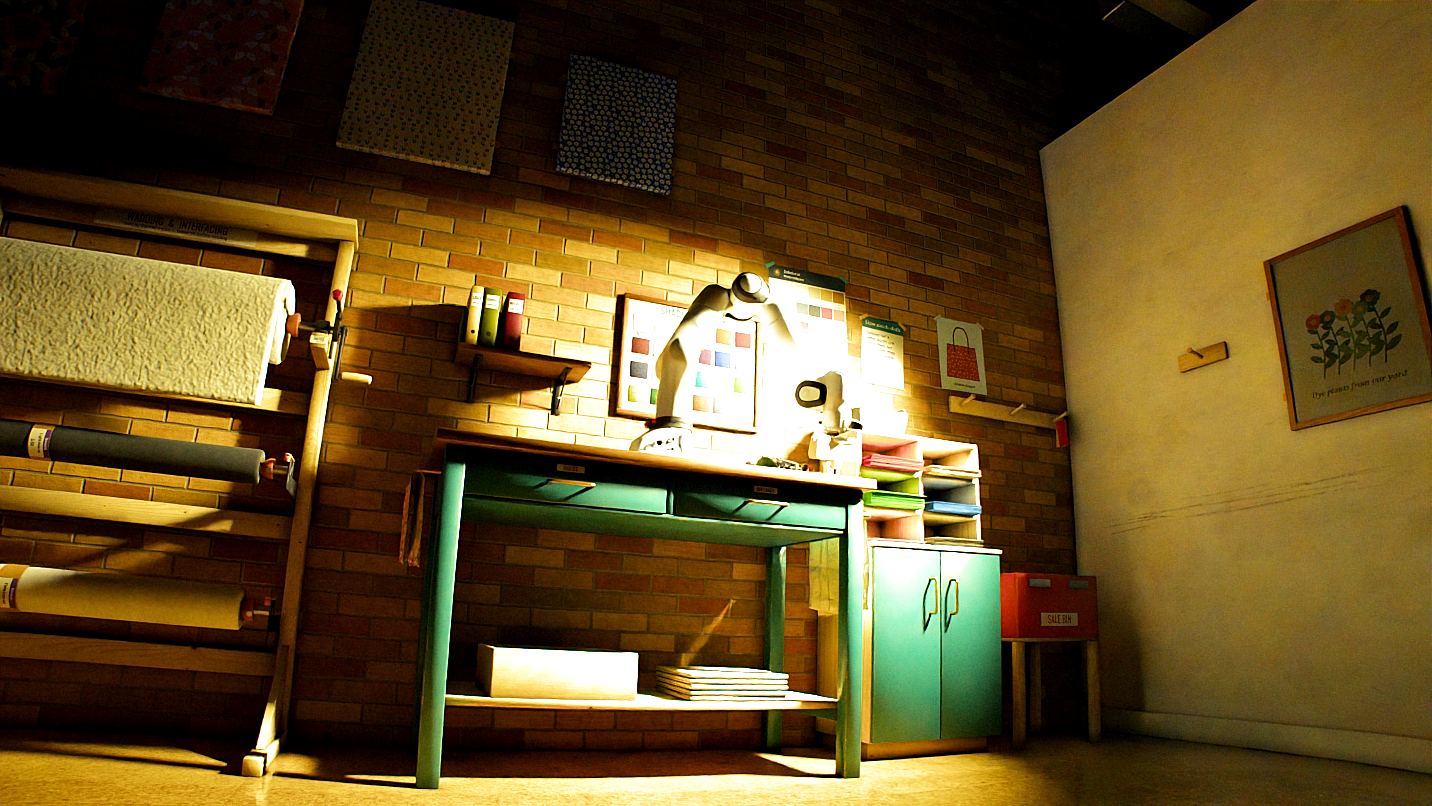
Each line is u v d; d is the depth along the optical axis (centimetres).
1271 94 277.3
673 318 297.5
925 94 379.0
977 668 269.0
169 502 221.8
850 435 287.7
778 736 267.5
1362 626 228.1
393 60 275.6
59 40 232.2
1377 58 241.3
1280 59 274.5
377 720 231.1
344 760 202.4
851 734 222.9
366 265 260.1
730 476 227.9
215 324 202.3
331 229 242.8
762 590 288.3
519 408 269.7
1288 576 253.8
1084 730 320.0
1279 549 258.5
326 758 202.4
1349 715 227.5
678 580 277.4
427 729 182.1
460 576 250.4
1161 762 235.0
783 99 343.4
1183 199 313.8
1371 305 236.3
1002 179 385.9
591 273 290.5
